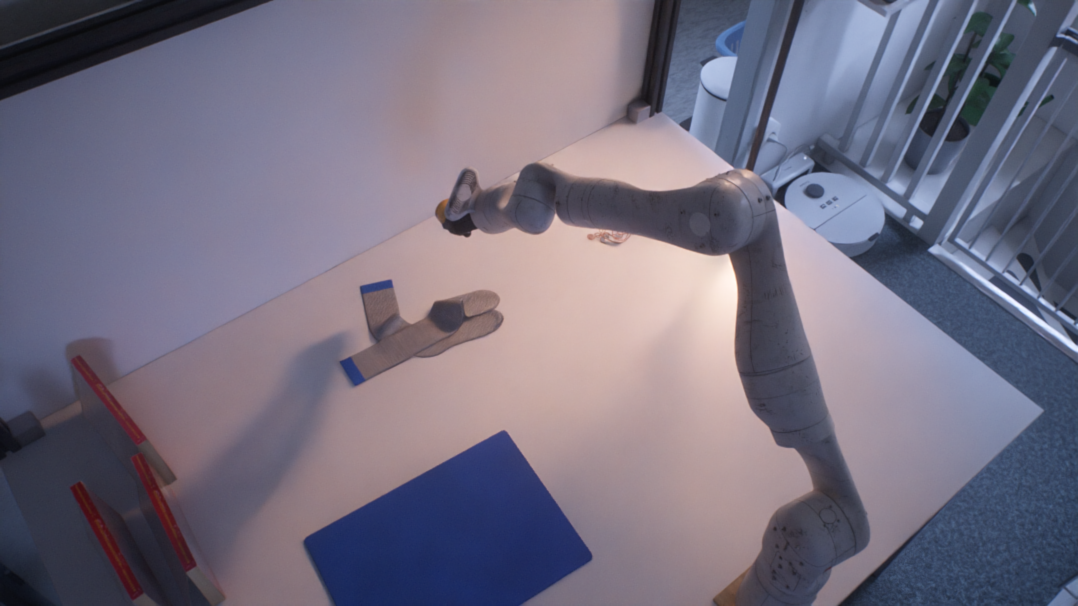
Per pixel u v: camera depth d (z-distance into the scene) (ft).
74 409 4.896
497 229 4.430
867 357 5.291
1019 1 8.589
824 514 3.454
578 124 6.280
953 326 8.786
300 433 4.848
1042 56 7.479
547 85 5.766
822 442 3.431
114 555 3.922
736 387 5.128
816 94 9.324
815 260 5.762
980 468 4.850
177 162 4.320
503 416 4.957
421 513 4.569
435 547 4.458
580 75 5.921
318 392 5.015
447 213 4.415
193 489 4.622
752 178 3.348
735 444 4.893
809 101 9.328
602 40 5.824
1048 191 11.253
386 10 4.526
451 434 4.875
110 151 4.047
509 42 5.268
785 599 3.823
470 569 4.393
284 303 5.402
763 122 5.590
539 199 3.962
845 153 9.916
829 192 9.513
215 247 4.844
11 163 3.782
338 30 4.416
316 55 4.431
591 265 5.672
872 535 4.586
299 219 5.117
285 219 5.045
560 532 4.529
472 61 5.173
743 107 8.552
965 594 7.092
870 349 5.329
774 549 3.655
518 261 5.673
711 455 4.846
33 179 3.895
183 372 5.069
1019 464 7.843
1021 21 10.467
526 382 5.102
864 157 9.703
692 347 5.295
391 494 4.630
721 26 11.827
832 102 9.717
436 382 5.082
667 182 6.170
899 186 9.611
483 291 5.496
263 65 4.270
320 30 4.347
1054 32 7.298
